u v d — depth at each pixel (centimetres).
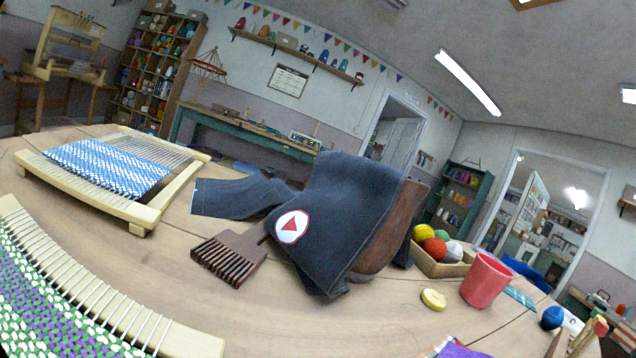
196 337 9.0
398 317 22.5
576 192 200.0
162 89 199.8
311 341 15.4
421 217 340.9
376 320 21.0
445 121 330.1
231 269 19.1
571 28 47.1
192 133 247.7
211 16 205.8
